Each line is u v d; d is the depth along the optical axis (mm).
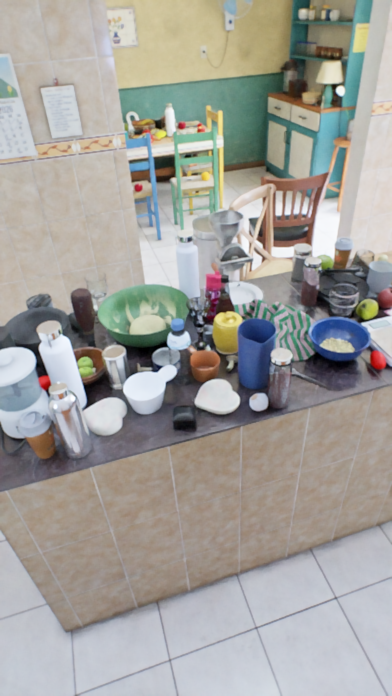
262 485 1350
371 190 2732
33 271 2399
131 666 1456
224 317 1349
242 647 1482
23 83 1892
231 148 5551
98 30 1861
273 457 1276
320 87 4783
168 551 1417
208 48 4829
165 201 4934
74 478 1073
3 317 2506
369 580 1631
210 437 1135
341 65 4367
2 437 1137
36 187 2154
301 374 1269
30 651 1506
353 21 3786
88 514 1175
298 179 2676
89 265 2474
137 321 1445
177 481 1206
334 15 4082
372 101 2407
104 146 2134
